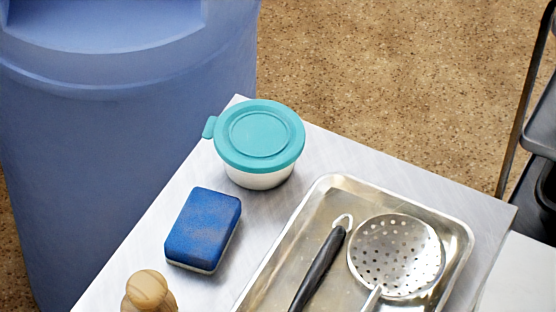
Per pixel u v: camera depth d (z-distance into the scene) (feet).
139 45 5.409
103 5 5.575
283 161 4.867
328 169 5.120
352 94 8.938
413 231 4.841
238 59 5.957
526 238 6.708
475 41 9.340
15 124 6.012
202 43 5.589
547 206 7.194
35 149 6.058
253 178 4.942
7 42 5.514
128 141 5.862
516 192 7.634
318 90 8.957
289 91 8.944
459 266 4.702
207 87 5.837
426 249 4.796
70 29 5.465
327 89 8.966
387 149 8.588
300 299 4.617
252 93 6.423
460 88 9.003
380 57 9.202
